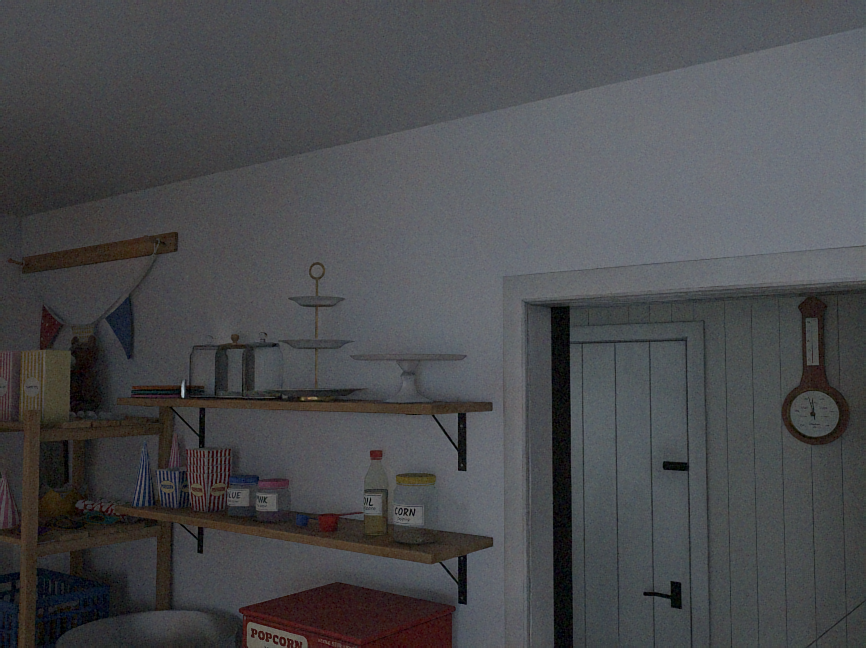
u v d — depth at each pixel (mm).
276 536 2094
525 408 1959
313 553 2359
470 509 2052
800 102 1638
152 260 2805
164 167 2617
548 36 1617
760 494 3140
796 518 3061
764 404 3147
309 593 1994
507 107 2041
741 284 1672
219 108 2046
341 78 1843
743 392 3194
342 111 2070
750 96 1695
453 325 2108
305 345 2126
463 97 1968
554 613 2025
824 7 1492
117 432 2566
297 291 2445
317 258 2403
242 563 2533
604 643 3481
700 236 1743
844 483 2972
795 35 1614
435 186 2161
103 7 1489
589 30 1590
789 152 1646
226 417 2607
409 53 1701
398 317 2215
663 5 1483
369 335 2272
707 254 1733
